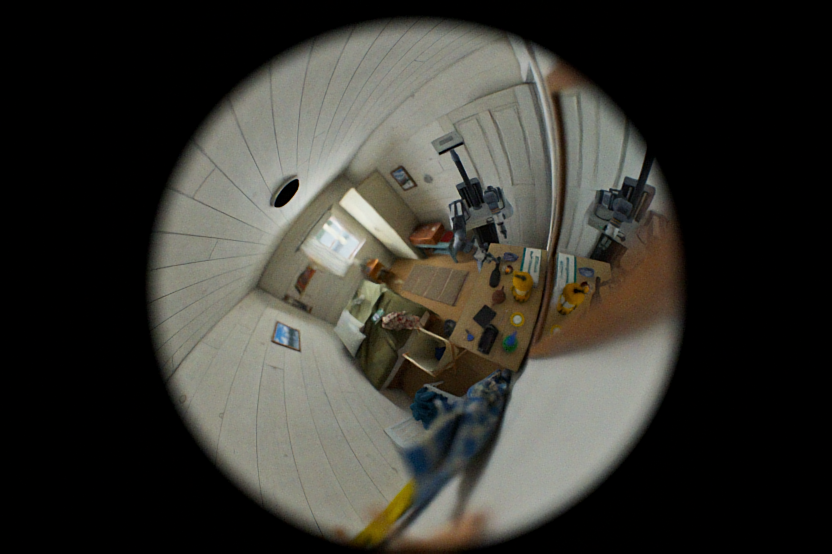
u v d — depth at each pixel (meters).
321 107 0.253
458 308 1.960
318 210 2.018
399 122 0.899
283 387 0.627
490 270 0.829
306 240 1.956
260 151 0.209
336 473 0.278
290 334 1.307
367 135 1.085
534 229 1.285
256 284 1.442
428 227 2.279
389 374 1.494
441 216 2.191
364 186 1.705
